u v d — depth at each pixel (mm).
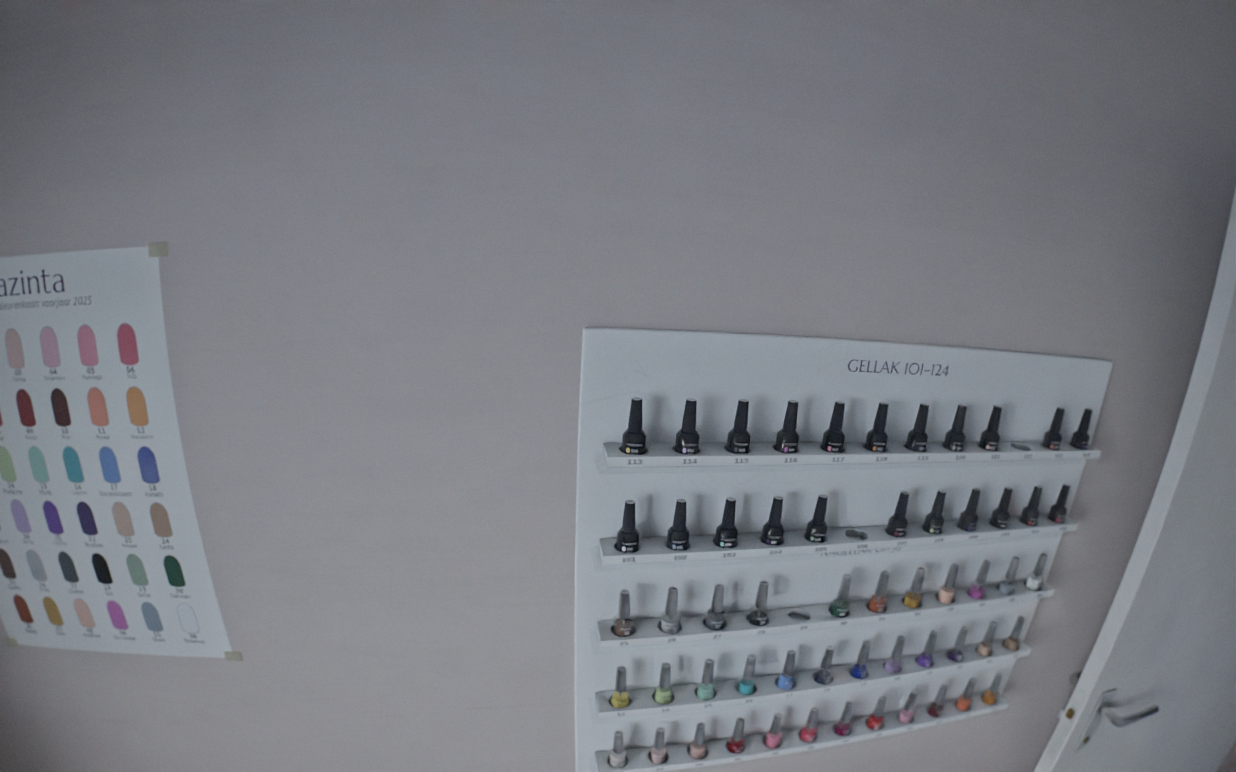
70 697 765
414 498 822
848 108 784
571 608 947
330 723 911
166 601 766
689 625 964
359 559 830
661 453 835
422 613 885
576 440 854
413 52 630
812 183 810
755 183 792
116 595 739
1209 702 1397
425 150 675
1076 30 816
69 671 751
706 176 773
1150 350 1080
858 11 738
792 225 824
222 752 877
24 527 662
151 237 610
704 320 841
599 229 764
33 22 462
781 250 833
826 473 963
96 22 495
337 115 631
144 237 607
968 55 794
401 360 755
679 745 1084
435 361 767
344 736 927
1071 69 838
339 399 749
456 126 675
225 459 730
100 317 618
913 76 788
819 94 768
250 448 735
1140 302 1032
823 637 1086
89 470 673
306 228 667
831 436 897
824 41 743
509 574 900
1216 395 953
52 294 586
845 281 872
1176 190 969
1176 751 1447
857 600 1068
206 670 821
